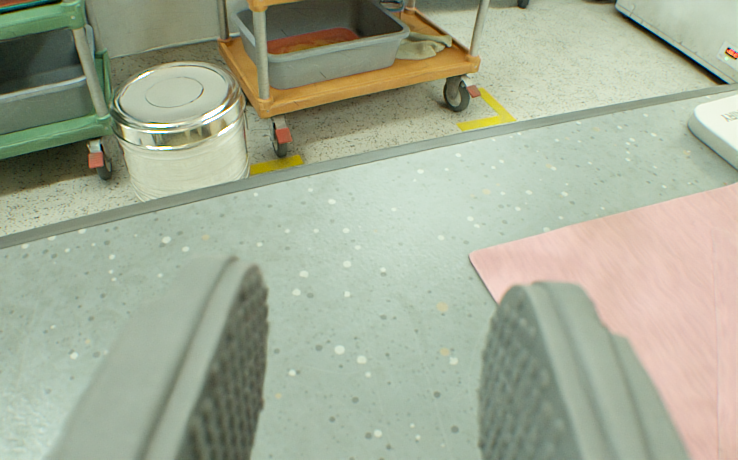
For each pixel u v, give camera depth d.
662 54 2.413
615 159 0.262
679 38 2.362
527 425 0.069
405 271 0.203
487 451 0.088
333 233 0.215
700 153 0.273
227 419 0.072
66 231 0.208
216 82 1.171
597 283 0.202
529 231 0.222
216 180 1.188
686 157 0.269
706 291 0.201
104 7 1.651
